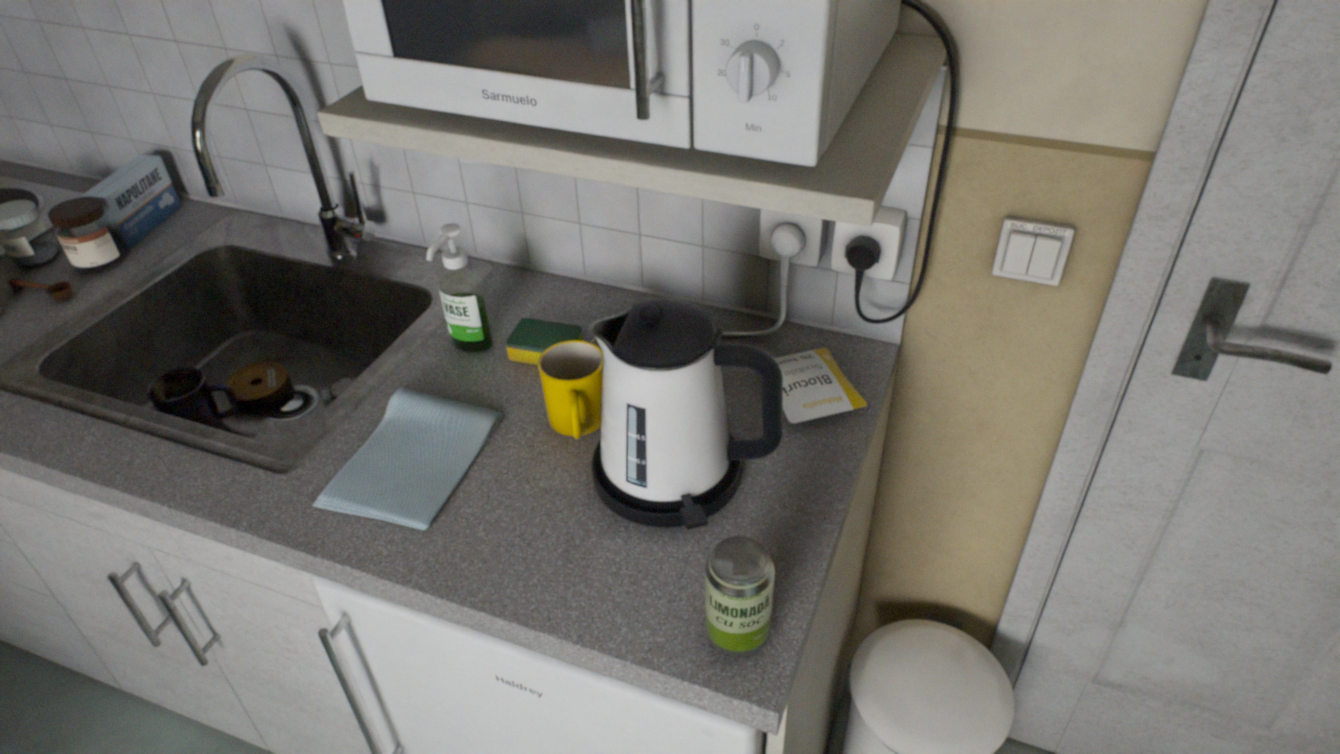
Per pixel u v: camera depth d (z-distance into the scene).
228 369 1.573
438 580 1.000
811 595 0.971
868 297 1.279
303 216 1.617
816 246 1.206
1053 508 1.376
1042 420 1.305
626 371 0.955
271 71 1.303
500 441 1.168
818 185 0.779
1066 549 1.436
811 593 0.973
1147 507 1.330
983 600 1.572
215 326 1.605
